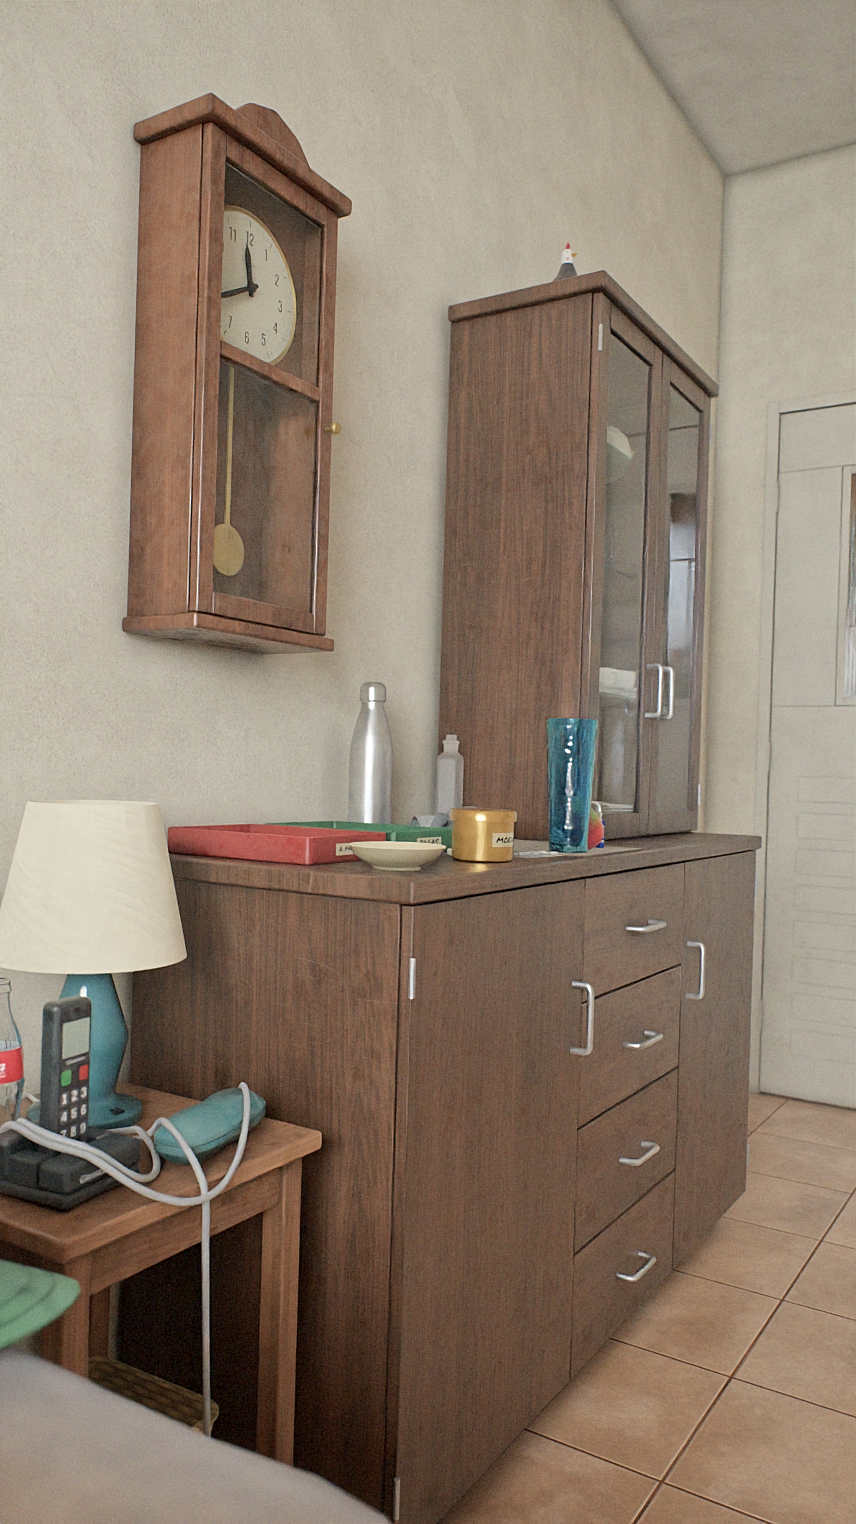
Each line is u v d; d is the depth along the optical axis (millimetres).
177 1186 1031
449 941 1296
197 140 1396
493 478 2040
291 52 1704
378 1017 1249
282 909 1325
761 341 3437
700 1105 2111
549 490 1978
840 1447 1611
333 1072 1282
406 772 2035
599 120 2681
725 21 2779
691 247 3260
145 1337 1438
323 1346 1284
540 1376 1540
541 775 1980
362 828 1748
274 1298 1177
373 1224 1249
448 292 2113
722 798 3485
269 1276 1181
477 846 1464
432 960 1265
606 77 2709
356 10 1842
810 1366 1832
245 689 1655
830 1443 1620
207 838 1428
